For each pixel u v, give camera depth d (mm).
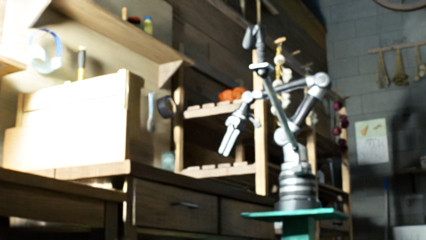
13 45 2164
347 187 4131
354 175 5542
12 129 2020
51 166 1887
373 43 5720
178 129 3120
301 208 2088
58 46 2342
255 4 4420
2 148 2058
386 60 5618
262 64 1824
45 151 1915
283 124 2000
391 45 5622
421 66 5317
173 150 3107
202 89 3513
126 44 2782
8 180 1269
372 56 5698
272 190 3602
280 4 4909
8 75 2125
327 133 5628
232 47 3958
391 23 5666
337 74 5845
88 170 1792
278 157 4442
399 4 5580
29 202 1348
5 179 1261
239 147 3773
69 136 1875
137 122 1869
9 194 1296
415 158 5282
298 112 2249
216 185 2166
